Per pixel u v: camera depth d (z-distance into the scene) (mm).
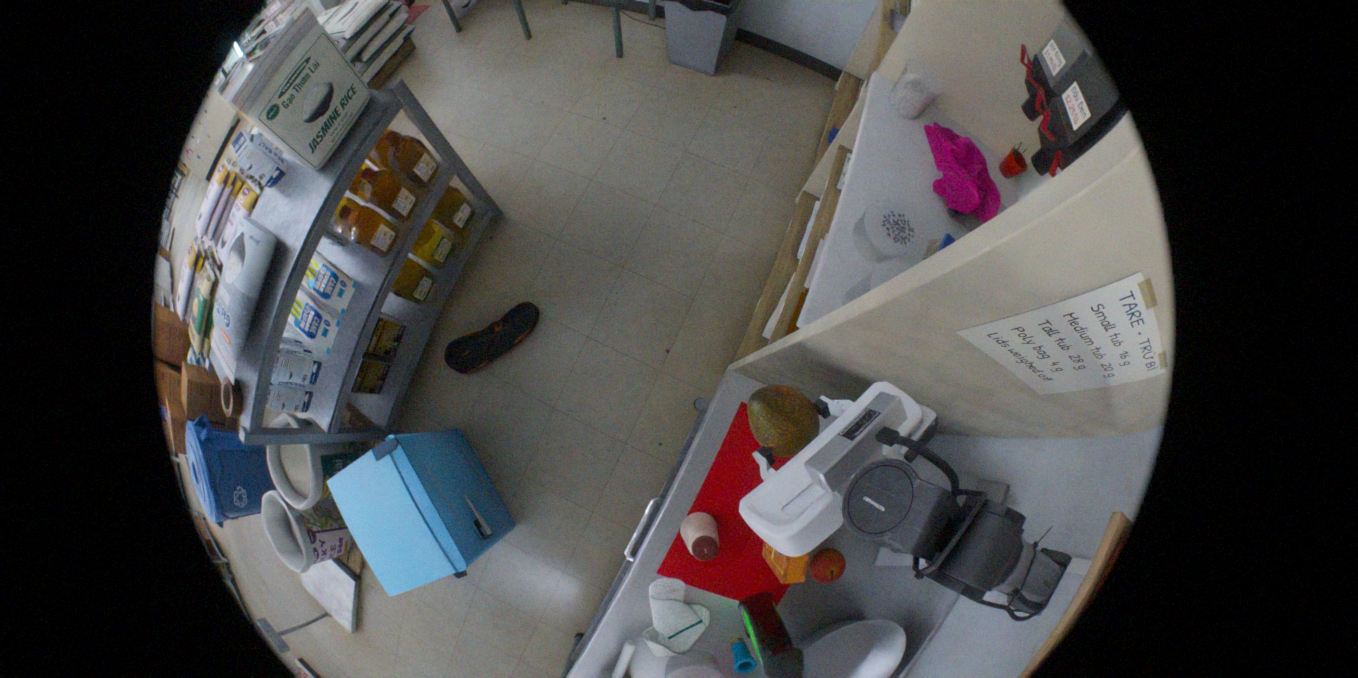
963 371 465
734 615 601
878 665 509
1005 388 430
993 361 387
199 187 1862
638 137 1746
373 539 953
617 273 1627
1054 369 302
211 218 1142
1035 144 674
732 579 615
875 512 223
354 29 1292
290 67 436
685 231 1662
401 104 827
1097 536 217
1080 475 351
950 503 202
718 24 1441
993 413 543
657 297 1610
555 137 1746
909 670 471
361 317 1078
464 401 1526
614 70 1829
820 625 592
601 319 1593
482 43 1895
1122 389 209
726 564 621
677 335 1584
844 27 1468
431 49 1907
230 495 899
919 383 608
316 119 617
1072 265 178
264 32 1669
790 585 612
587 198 1686
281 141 549
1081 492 328
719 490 647
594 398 1537
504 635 1328
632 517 1455
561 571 1405
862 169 784
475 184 1373
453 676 1245
